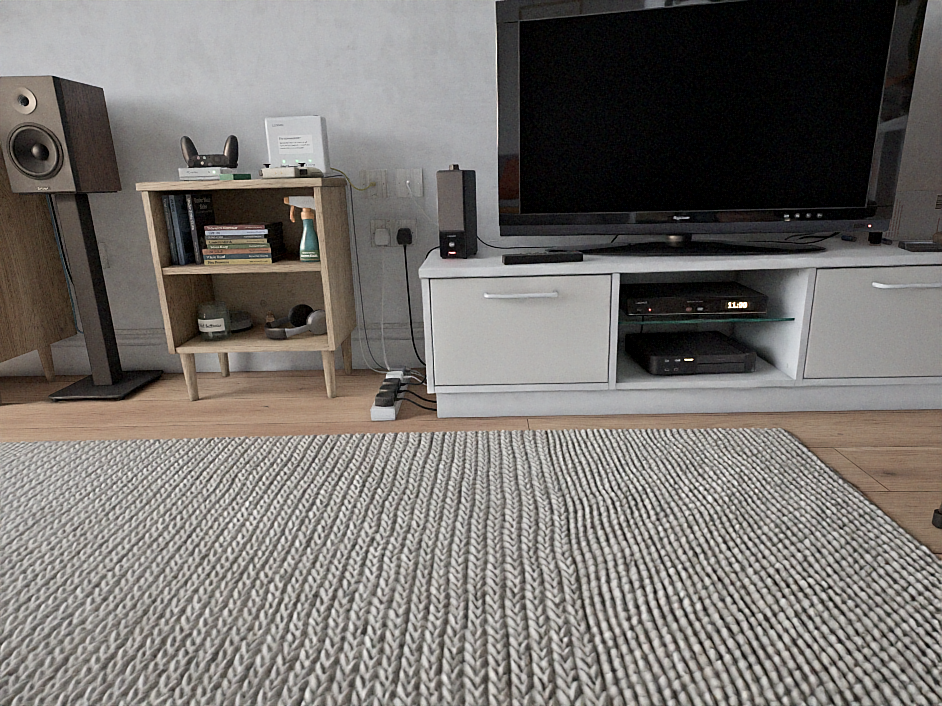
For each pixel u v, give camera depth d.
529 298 1.485
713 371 1.577
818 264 1.438
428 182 1.884
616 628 0.824
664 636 0.810
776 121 1.479
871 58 1.406
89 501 1.202
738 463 1.278
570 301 1.485
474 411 1.583
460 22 1.762
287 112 1.838
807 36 1.420
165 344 2.029
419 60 1.791
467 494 1.185
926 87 1.782
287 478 1.270
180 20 1.778
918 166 1.840
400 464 1.324
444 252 1.615
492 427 1.521
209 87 1.825
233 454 1.391
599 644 0.797
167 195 1.656
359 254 1.949
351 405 1.702
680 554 0.980
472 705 0.711
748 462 1.290
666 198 1.578
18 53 1.813
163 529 1.097
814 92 1.447
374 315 2.002
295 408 1.692
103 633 0.846
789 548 0.992
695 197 1.563
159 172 1.895
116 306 2.013
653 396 1.561
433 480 1.239
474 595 0.898
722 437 1.405
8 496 1.242
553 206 1.644
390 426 1.547
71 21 1.786
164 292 1.662
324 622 0.850
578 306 1.488
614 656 0.777
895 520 1.074
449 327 1.509
